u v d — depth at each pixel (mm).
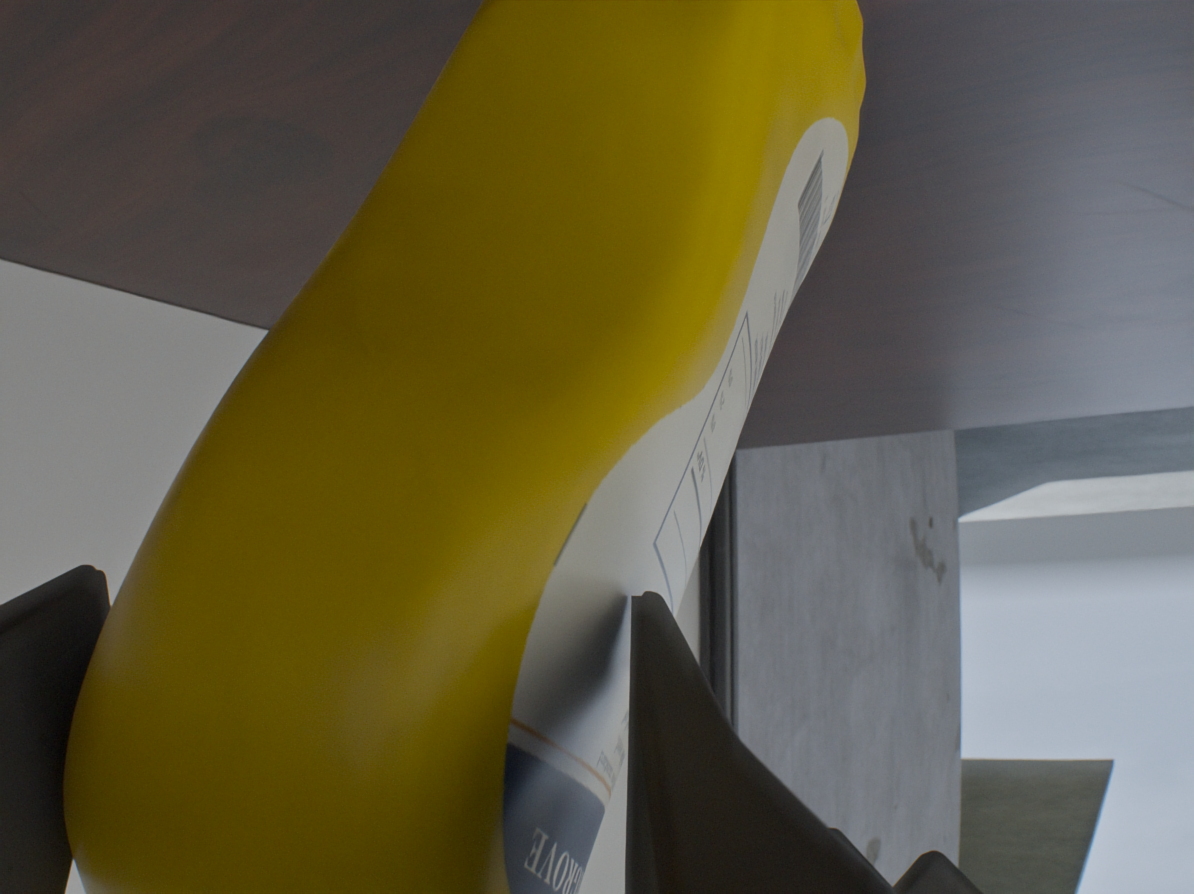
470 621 68
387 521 69
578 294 87
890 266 425
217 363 499
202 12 225
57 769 80
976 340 546
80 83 252
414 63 259
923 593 2222
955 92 269
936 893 102
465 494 71
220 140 299
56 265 408
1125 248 386
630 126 96
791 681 1457
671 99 97
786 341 557
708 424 102
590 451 79
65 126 278
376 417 73
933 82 264
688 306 92
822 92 119
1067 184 327
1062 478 8172
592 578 82
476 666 68
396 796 64
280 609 66
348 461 71
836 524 1695
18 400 398
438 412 74
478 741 69
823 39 115
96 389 435
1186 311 469
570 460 77
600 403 81
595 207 93
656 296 90
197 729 64
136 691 66
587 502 78
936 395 700
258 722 64
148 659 66
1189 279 419
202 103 273
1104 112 271
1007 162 313
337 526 69
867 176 332
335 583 66
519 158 95
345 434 72
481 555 69
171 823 65
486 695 69
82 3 212
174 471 471
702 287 93
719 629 914
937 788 2266
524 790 76
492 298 85
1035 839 7747
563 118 97
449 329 82
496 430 74
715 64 97
